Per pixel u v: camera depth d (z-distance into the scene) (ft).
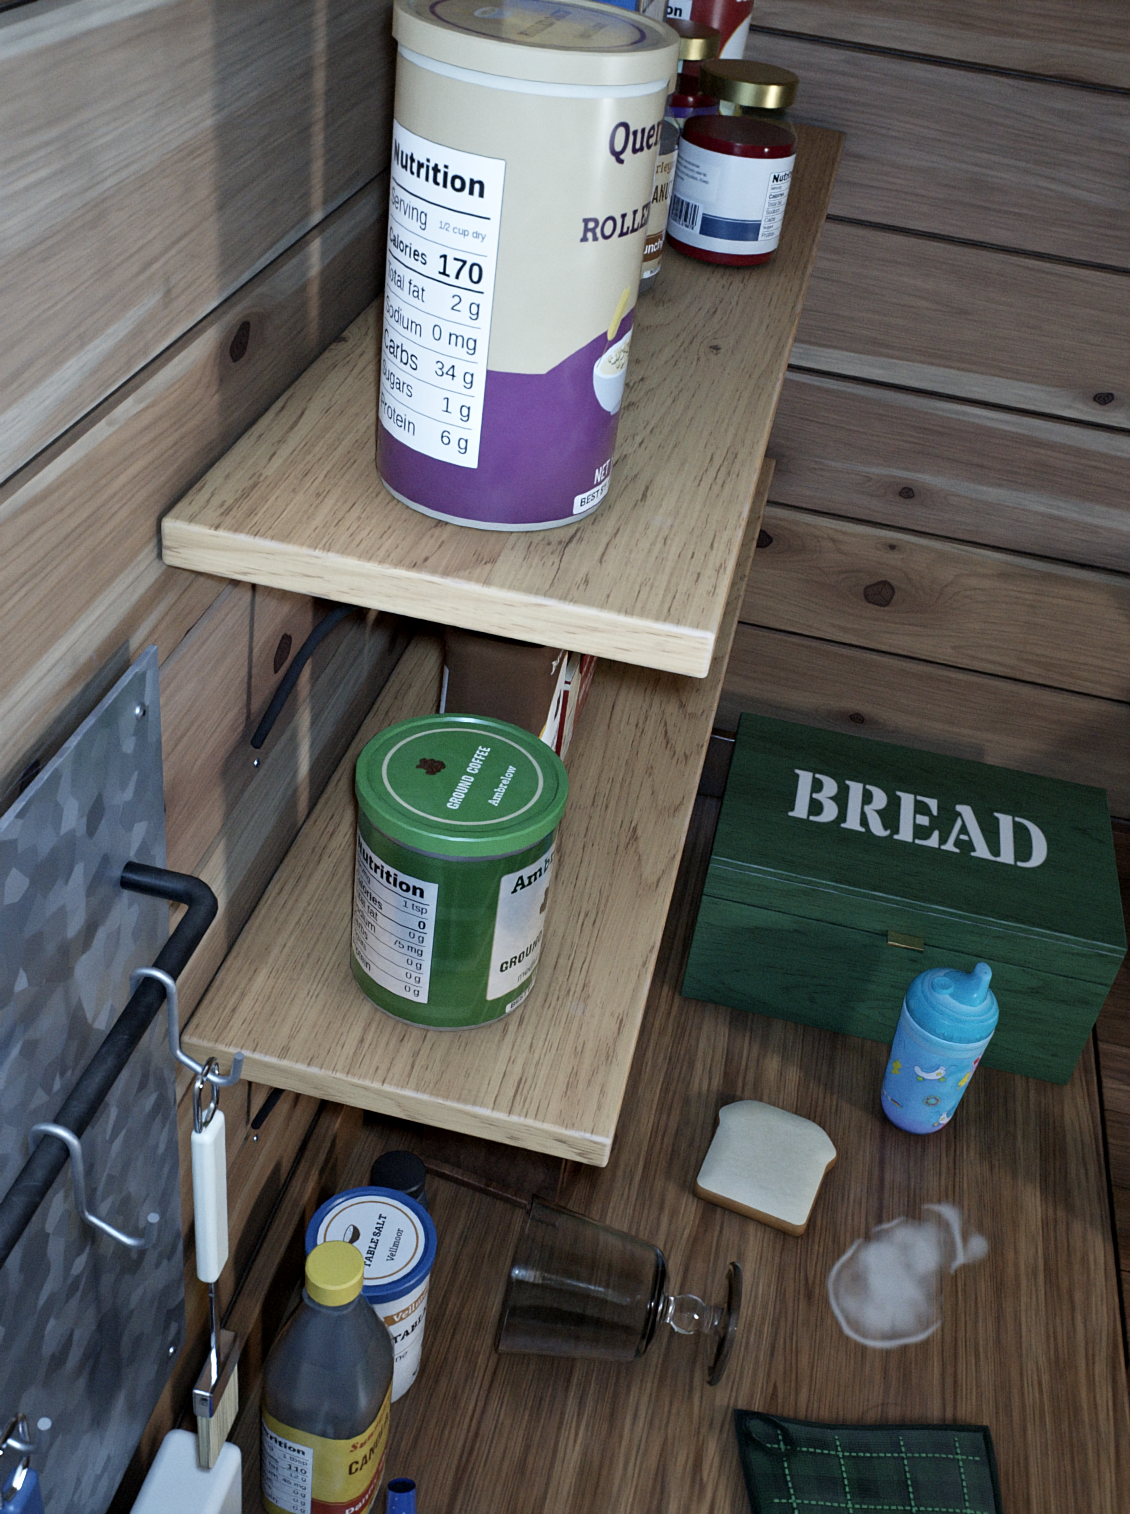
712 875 4.466
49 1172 1.703
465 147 1.857
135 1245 1.803
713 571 2.130
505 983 2.699
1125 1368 3.906
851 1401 3.704
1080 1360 3.872
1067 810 4.823
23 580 1.736
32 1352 2.170
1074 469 4.727
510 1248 3.939
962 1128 4.452
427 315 1.998
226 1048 2.635
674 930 4.994
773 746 4.915
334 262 2.571
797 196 3.701
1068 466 4.725
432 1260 3.353
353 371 2.539
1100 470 4.712
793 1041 4.654
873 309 4.583
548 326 1.978
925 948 4.457
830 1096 4.492
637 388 2.624
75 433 1.794
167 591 2.166
